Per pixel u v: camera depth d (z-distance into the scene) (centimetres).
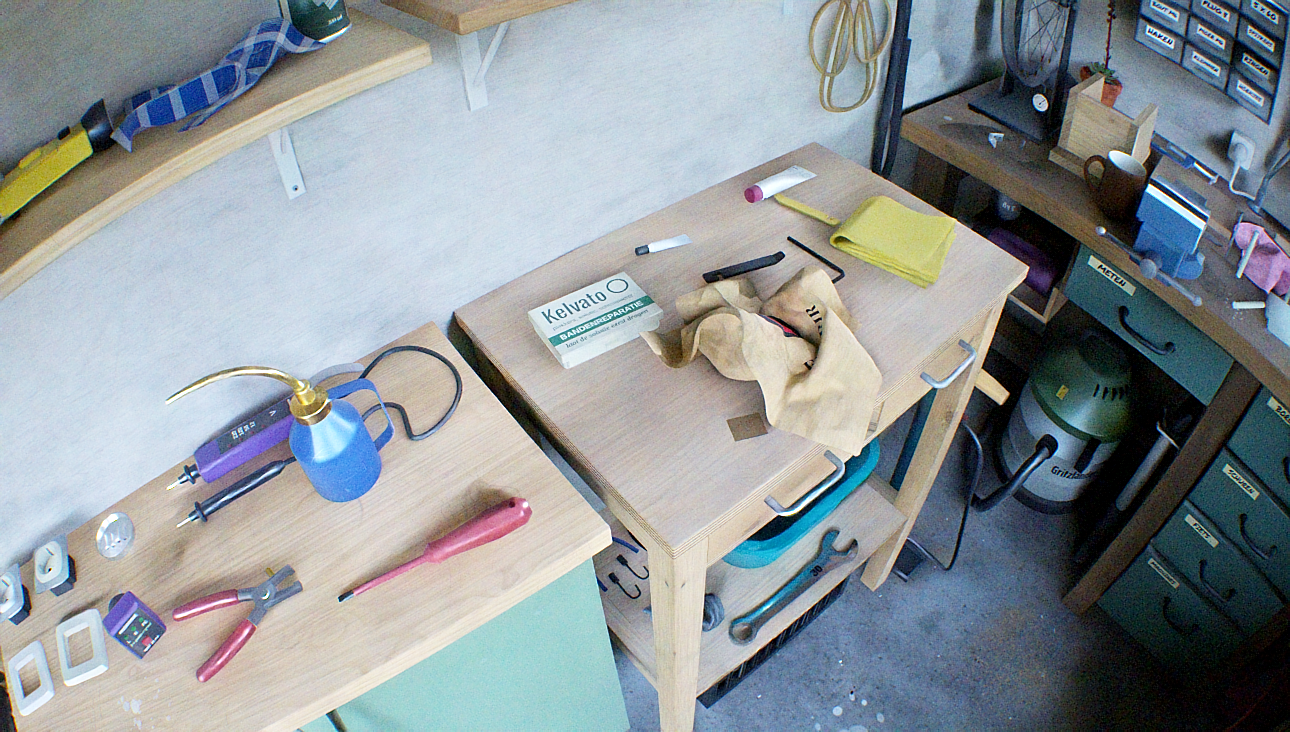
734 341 72.7
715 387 75.0
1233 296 81.2
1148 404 155.0
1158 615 109.9
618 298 81.6
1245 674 92.4
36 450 55.6
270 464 67.9
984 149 109.5
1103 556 123.4
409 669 64.1
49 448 56.9
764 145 104.5
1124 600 118.3
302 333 74.1
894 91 107.0
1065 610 138.2
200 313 64.0
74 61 40.6
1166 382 147.0
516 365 78.8
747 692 135.8
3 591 52.9
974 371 100.0
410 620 57.7
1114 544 119.5
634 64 81.5
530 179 82.5
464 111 71.6
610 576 122.4
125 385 61.3
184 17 46.2
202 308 63.9
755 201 96.8
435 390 76.8
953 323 79.8
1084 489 147.2
